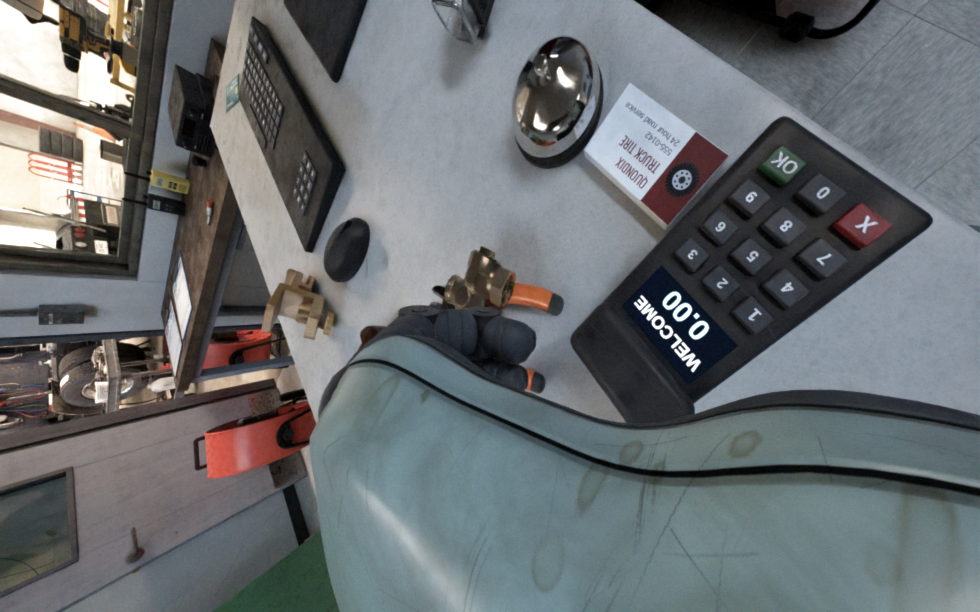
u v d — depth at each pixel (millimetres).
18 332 1229
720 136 186
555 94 199
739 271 156
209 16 1022
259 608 1716
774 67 867
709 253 163
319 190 417
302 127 437
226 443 1590
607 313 177
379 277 375
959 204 697
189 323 1263
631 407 170
